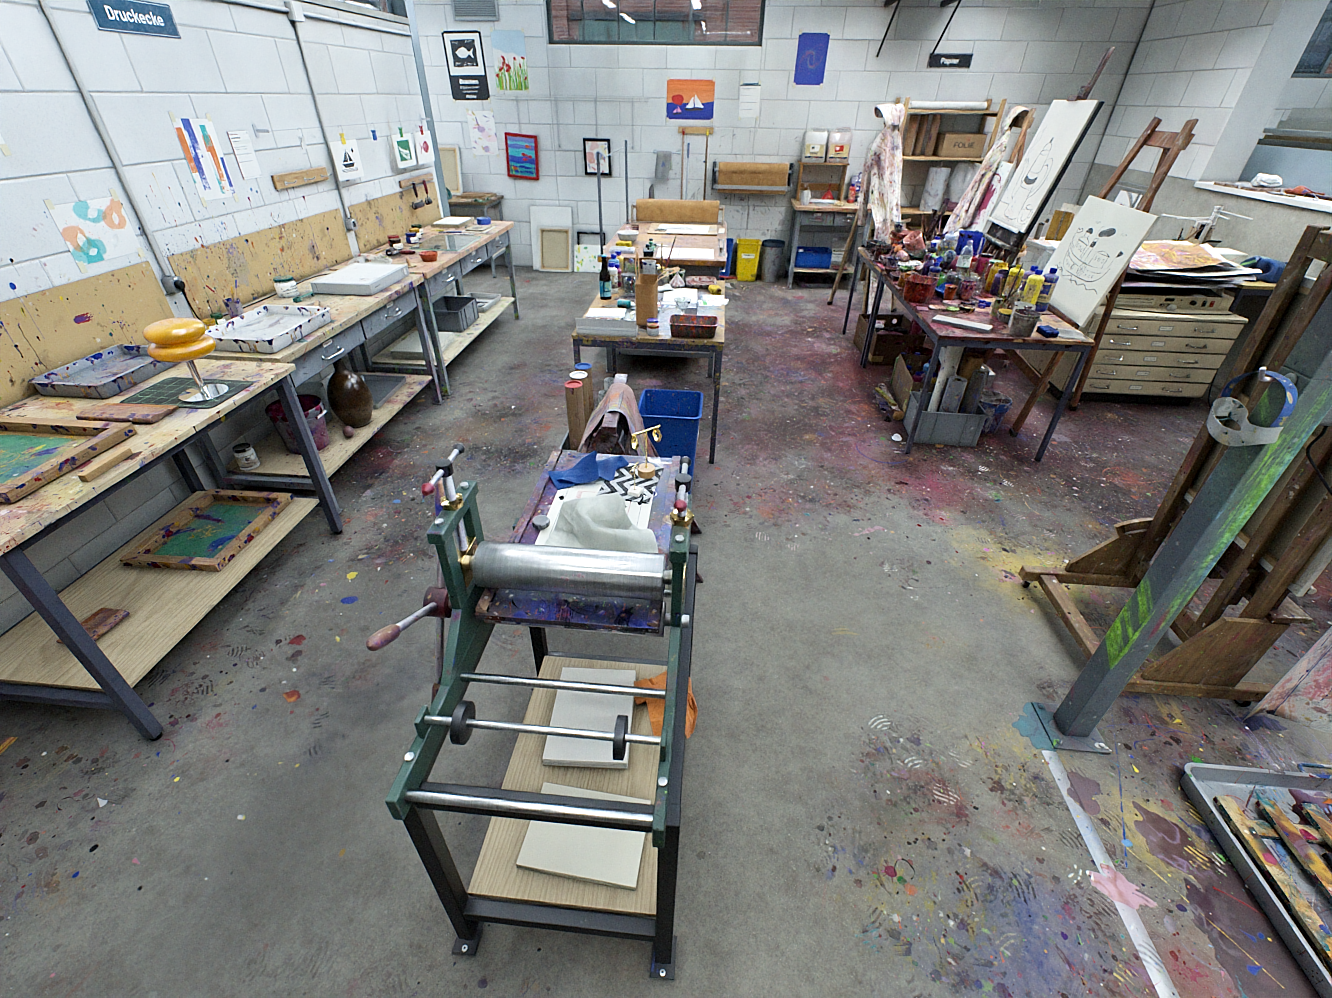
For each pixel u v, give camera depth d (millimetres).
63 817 1709
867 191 5148
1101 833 1709
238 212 2968
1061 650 2277
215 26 2763
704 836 1688
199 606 2124
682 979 1414
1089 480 3305
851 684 2133
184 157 2647
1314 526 1658
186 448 2753
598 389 4241
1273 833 1692
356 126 3867
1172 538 1563
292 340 2569
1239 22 4424
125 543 2437
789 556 2723
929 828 1714
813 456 3487
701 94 6052
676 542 1089
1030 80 5737
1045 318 3368
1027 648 2284
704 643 2283
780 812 1747
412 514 2956
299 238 3400
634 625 1223
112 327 2373
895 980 1417
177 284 2588
